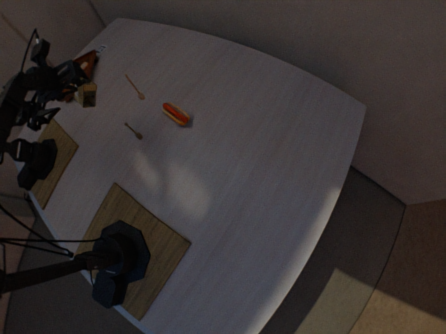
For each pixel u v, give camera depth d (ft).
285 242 1.670
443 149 1.897
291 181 1.838
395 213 3.847
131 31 2.822
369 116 2.680
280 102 2.109
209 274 1.628
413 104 1.858
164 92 2.266
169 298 1.566
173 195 1.875
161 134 2.087
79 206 1.899
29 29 2.555
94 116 2.268
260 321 1.449
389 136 2.677
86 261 1.080
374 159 3.471
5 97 0.557
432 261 3.208
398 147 2.697
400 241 3.583
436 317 2.546
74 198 1.934
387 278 3.343
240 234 1.725
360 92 2.426
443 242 3.300
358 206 4.025
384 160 3.255
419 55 1.302
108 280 1.434
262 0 2.035
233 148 1.979
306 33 2.162
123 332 3.401
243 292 1.555
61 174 2.030
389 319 2.944
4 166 3.499
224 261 1.658
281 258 1.628
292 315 3.407
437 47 1.052
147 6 3.122
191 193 1.870
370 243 3.717
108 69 2.538
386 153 3.057
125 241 1.569
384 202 3.972
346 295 3.402
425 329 2.512
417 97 1.729
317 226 1.687
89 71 2.390
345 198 4.116
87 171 2.026
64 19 3.281
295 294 3.564
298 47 2.465
